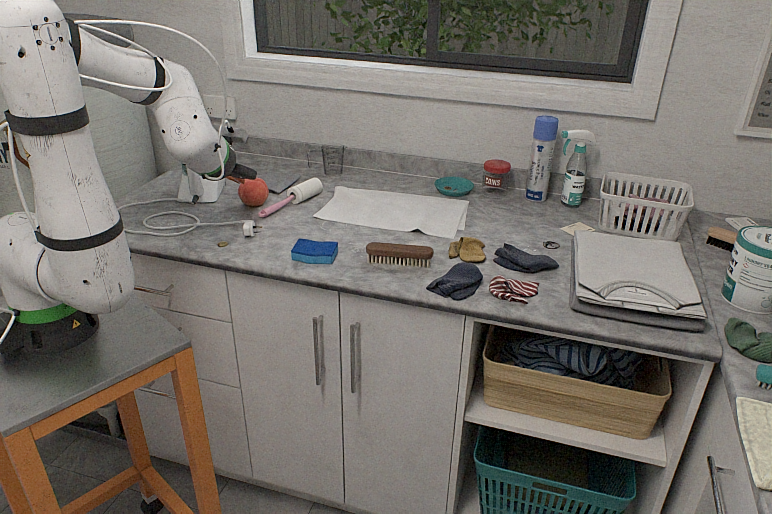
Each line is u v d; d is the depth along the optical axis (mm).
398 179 1893
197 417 1297
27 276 1040
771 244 1232
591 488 1809
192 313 1582
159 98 1243
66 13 1914
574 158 1770
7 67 823
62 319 1156
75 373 1116
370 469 1661
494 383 1461
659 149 1687
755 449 947
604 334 1222
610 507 1503
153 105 1259
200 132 1244
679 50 1559
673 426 1364
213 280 1504
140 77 1183
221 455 1836
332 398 1575
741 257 1257
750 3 1466
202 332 1605
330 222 1623
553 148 1687
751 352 1142
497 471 1551
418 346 1407
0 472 1440
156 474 1745
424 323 1370
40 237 969
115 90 1174
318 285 1382
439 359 1406
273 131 2029
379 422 1564
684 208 1486
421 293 1326
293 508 1896
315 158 2004
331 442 1657
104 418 2141
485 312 1283
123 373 1121
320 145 1978
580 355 1409
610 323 1240
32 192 1712
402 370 1457
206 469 1375
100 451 2082
